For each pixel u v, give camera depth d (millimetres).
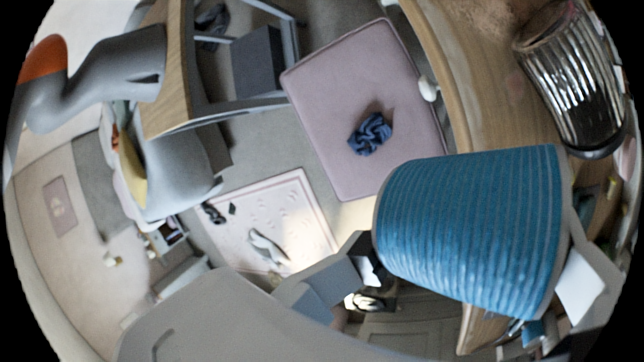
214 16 924
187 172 853
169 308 56
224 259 2047
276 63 736
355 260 68
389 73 398
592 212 57
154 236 1739
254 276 1899
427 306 951
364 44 393
